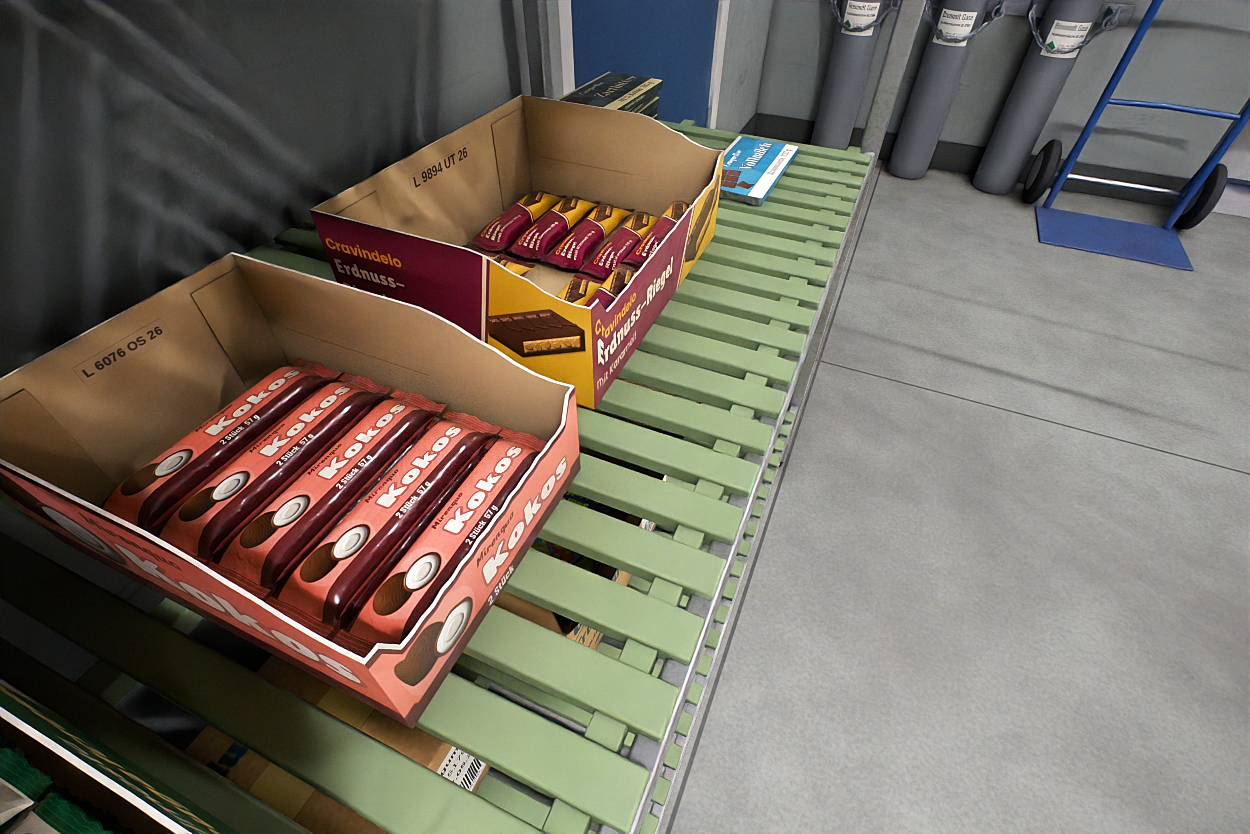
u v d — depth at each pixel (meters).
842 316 1.540
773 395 0.402
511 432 0.337
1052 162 1.890
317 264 0.513
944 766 0.795
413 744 0.498
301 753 0.242
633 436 0.372
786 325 0.464
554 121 0.549
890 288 1.640
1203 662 0.902
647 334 0.448
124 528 0.217
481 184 0.528
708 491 0.346
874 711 0.844
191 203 0.501
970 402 1.312
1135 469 1.178
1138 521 1.088
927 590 0.981
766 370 0.420
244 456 0.308
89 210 0.437
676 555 0.311
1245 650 0.916
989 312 1.564
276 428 0.323
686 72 1.553
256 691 0.259
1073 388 1.351
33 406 0.282
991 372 1.387
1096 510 1.104
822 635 0.923
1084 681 0.879
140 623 0.280
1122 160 2.005
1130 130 1.947
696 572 0.304
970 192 2.096
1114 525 1.081
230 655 0.685
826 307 0.897
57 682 0.261
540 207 0.557
